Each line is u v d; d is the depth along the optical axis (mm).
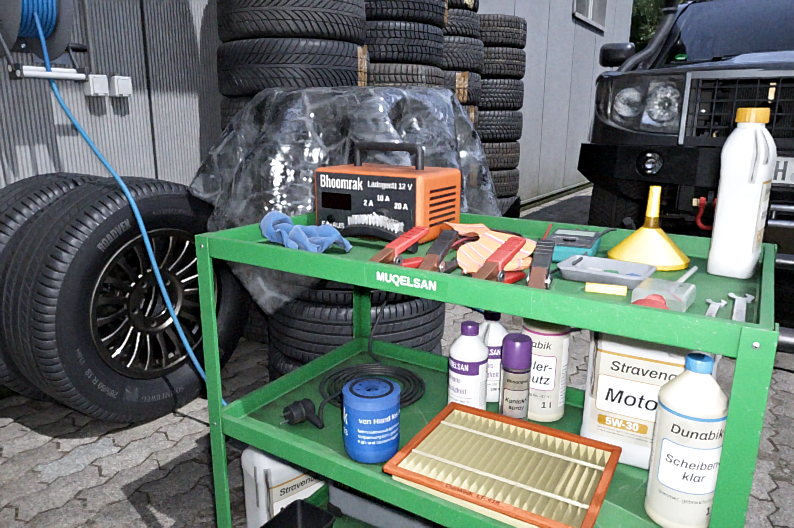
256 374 2296
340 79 2358
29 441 1810
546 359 1027
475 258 901
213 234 958
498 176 4125
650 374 879
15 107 1991
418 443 907
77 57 2144
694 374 749
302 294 1792
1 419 1941
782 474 1662
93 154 2245
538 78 6240
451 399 1067
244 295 2159
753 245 807
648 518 802
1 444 1791
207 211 1948
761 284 716
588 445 907
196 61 2583
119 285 1761
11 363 1783
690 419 734
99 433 1862
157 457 1731
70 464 1692
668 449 761
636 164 2567
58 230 1620
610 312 609
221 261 2073
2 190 1875
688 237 954
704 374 745
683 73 2513
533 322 1029
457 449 913
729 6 4006
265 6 2217
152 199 1766
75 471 1660
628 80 2695
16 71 1661
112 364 1775
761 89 2529
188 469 1675
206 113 2665
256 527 1341
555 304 640
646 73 2590
